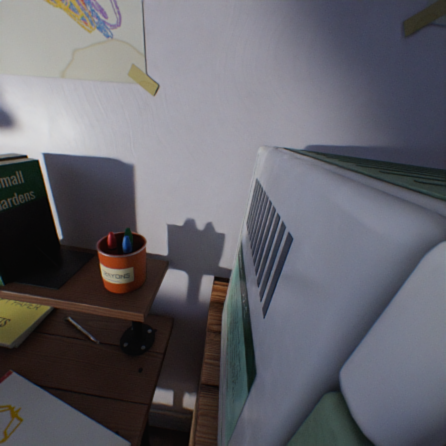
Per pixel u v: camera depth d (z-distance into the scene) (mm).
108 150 380
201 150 366
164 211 426
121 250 394
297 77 308
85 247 486
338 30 281
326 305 76
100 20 296
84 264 407
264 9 278
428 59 286
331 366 74
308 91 314
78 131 369
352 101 315
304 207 108
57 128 370
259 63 304
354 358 59
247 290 220
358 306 63
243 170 375
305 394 85
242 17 283
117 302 336
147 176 396
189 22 290
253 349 161
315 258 89
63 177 411
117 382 392
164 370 694
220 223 428
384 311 53
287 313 109
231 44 297
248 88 319
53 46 315
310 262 92
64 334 461
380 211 60
